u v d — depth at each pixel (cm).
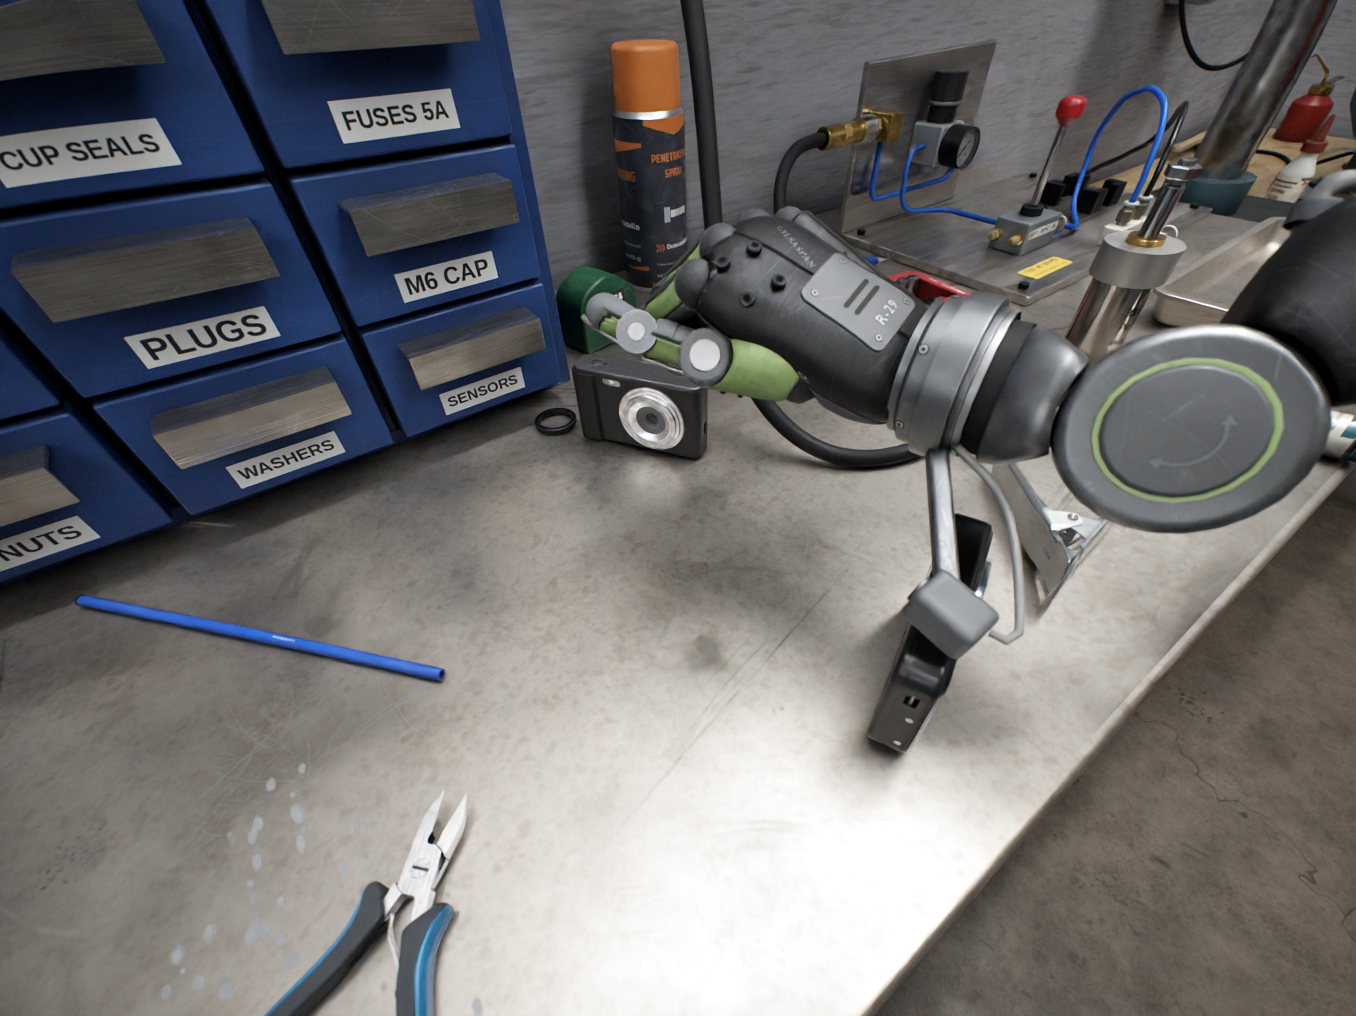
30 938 21.4
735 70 60.9
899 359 22.5
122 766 25.8
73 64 22.2
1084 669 28.2
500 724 26.8
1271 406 16.3
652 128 50.9
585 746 26.0
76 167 25.2
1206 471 17.1
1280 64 77.6
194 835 23.7
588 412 40.8
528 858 22.8
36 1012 19.8
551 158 55.0
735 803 24.1
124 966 20.7
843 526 35.6
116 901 22.2
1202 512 17.5
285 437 35.9
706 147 33.8
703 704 27.3
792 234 23.7
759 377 23.6
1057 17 85.9
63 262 24.9
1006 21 80.2
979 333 20.2
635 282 61.2
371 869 22.6
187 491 34.4
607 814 23.9
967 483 38.2
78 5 21.5
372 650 29.9
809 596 31.8
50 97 23.8
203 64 25.7
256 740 26.5
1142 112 115.8
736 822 23.5
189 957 20.8
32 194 24.9
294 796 24.7
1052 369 19.0
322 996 19.6
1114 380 18.1
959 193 83.4
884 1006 88.8
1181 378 17.1
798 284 22.7
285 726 27.0
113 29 22.3
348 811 24.2
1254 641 133.6
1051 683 27.7
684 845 23.0
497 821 23.8
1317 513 162.6
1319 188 18.0
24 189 24.7
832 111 71.2
